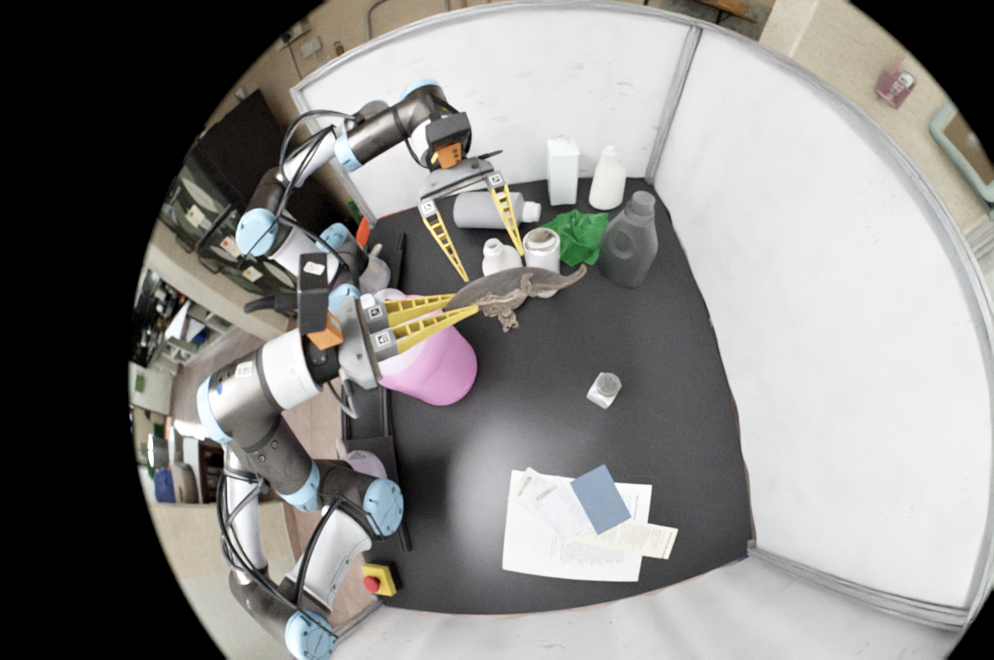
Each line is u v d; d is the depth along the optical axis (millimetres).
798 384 393
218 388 84
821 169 225
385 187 559
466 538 480
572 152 527
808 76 132
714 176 472
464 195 566
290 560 777
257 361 116
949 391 117
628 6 197
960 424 98
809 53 170
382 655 229
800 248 326
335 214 1071
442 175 243
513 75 366
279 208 168
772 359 449
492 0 354
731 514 531
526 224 670
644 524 516
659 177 703
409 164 522
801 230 311
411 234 644
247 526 118
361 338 190
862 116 105
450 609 428
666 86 428
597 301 627
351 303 196
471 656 289
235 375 99
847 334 274
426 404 540
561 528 502
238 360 105
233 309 672
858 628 136
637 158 681
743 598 353
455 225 658
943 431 123
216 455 728
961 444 94
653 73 391
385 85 267
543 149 613
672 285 656
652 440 561
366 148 197
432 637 326
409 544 453
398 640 292
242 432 106
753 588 372
